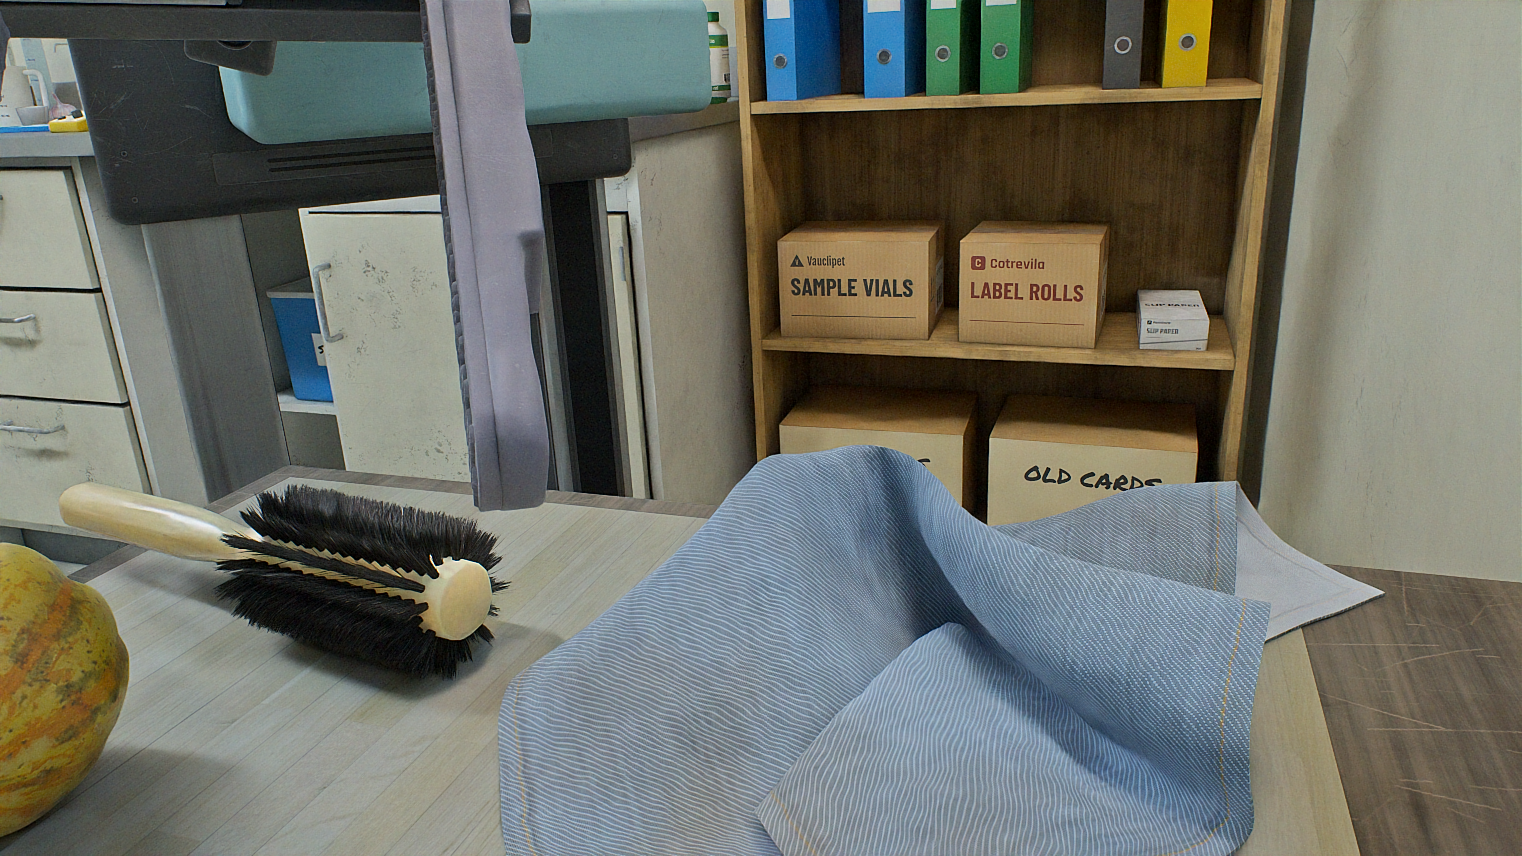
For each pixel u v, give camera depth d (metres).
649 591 0.382
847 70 1.964
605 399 1.183
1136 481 1.756
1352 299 1.097
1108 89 1.589
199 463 1.008
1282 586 0.451
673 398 1.723
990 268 1.741
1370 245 1.031
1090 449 1.766
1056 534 0.454
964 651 0.375
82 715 0.329
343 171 0.960
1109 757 0.349
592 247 1.130
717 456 1.928
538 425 0.169
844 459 0.410
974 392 2.055
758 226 1.826
